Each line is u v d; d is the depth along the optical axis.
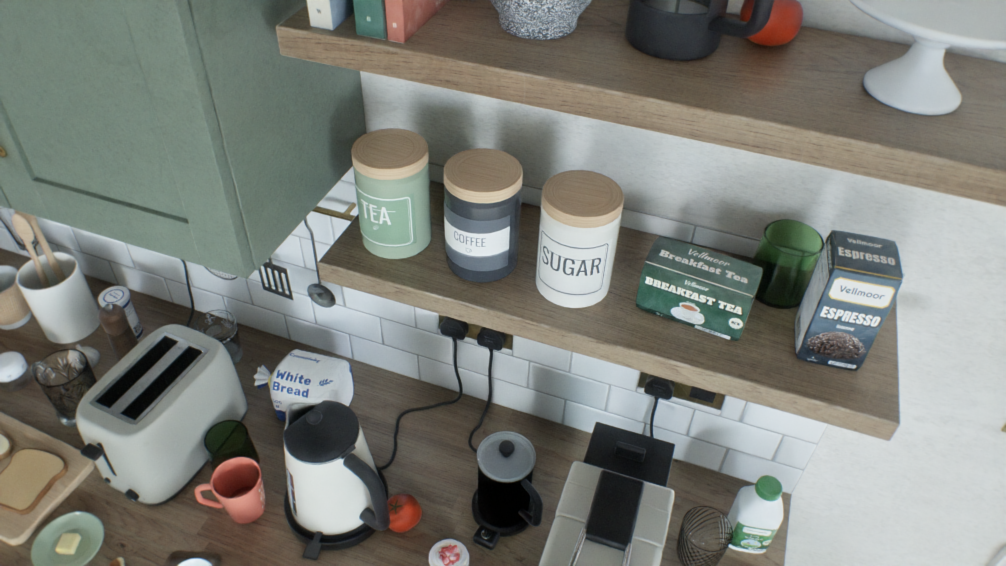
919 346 1.082
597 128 1.044
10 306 1.585
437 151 1.168
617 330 0.963
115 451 1.225
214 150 0.842
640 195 1.089
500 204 0.940
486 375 1.465
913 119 0.704
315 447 1.163
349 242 1.079
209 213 0.913
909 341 1.083
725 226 1.071
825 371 0.920
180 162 0.873
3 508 1.288
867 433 0.889
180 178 0.891
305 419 1.202
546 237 0.938
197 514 1.315
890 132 0.685
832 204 0.991
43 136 0.947
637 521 1.025
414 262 1.050
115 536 1.279
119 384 1.296
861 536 1.389
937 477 1.230
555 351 1.350
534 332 0.981
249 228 0.943
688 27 0.750
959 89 0.752
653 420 1.351
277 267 1.417
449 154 1.164
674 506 1.350
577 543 0.984
